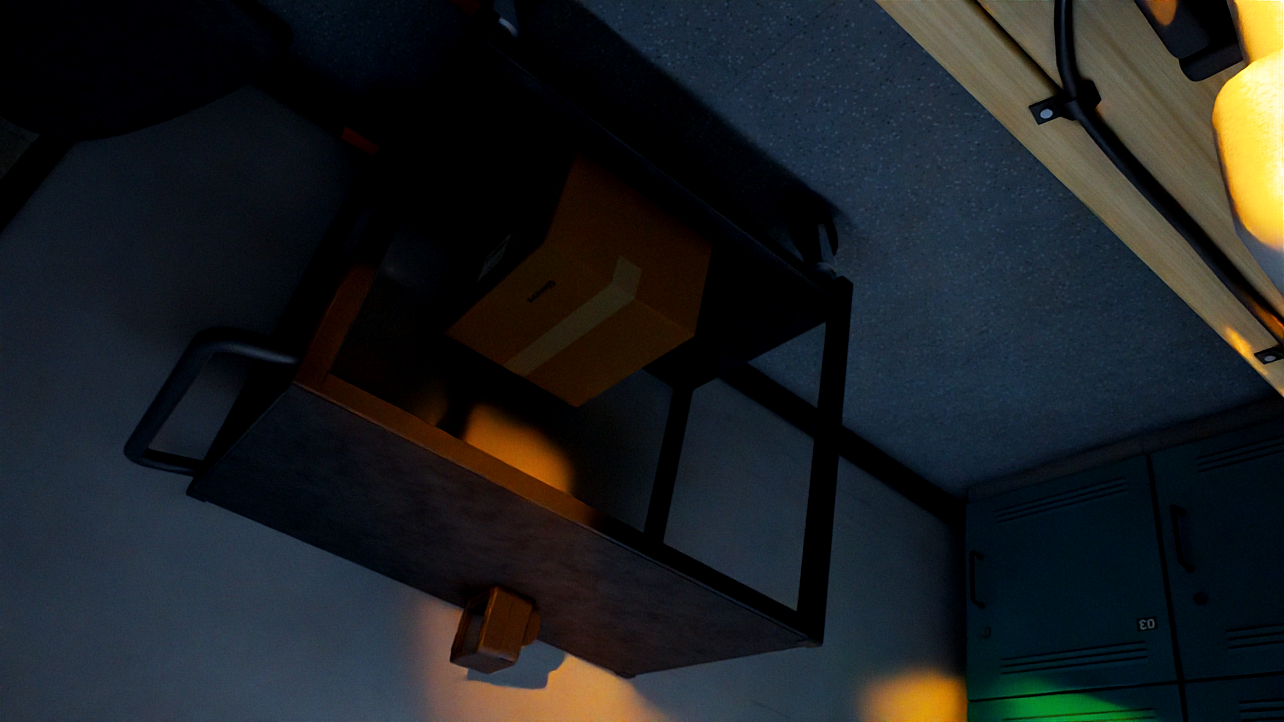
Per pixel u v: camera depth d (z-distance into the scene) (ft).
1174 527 6.010
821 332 6.480
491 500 3.429
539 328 4.718
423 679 4.579
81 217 4.349
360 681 4.385
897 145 4.994
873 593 6.970
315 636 4.331
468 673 4.737
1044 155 1.262
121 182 4.527
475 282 4.889
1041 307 5.829
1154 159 1.232
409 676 4.541
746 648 4.273
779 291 5.102
